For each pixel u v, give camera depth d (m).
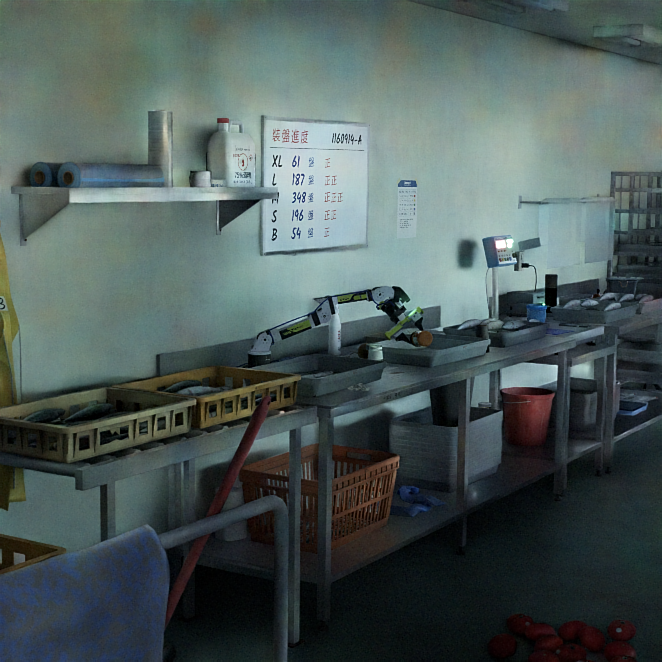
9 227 4.294
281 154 5.601
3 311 4.157
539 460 6.726
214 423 4.209
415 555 5.697
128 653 2.447
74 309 4.589
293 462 4.515
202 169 5.162
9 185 4.280
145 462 3.806
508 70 7.589
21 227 4.329
